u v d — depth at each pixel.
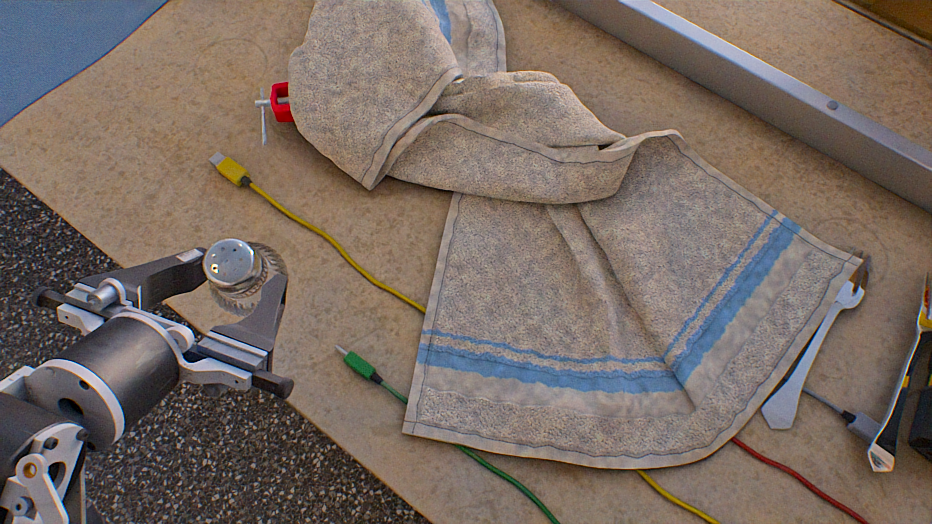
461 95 0.619
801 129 0.655
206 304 0.584
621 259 0.581
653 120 0.674
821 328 0.578
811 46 0.719
